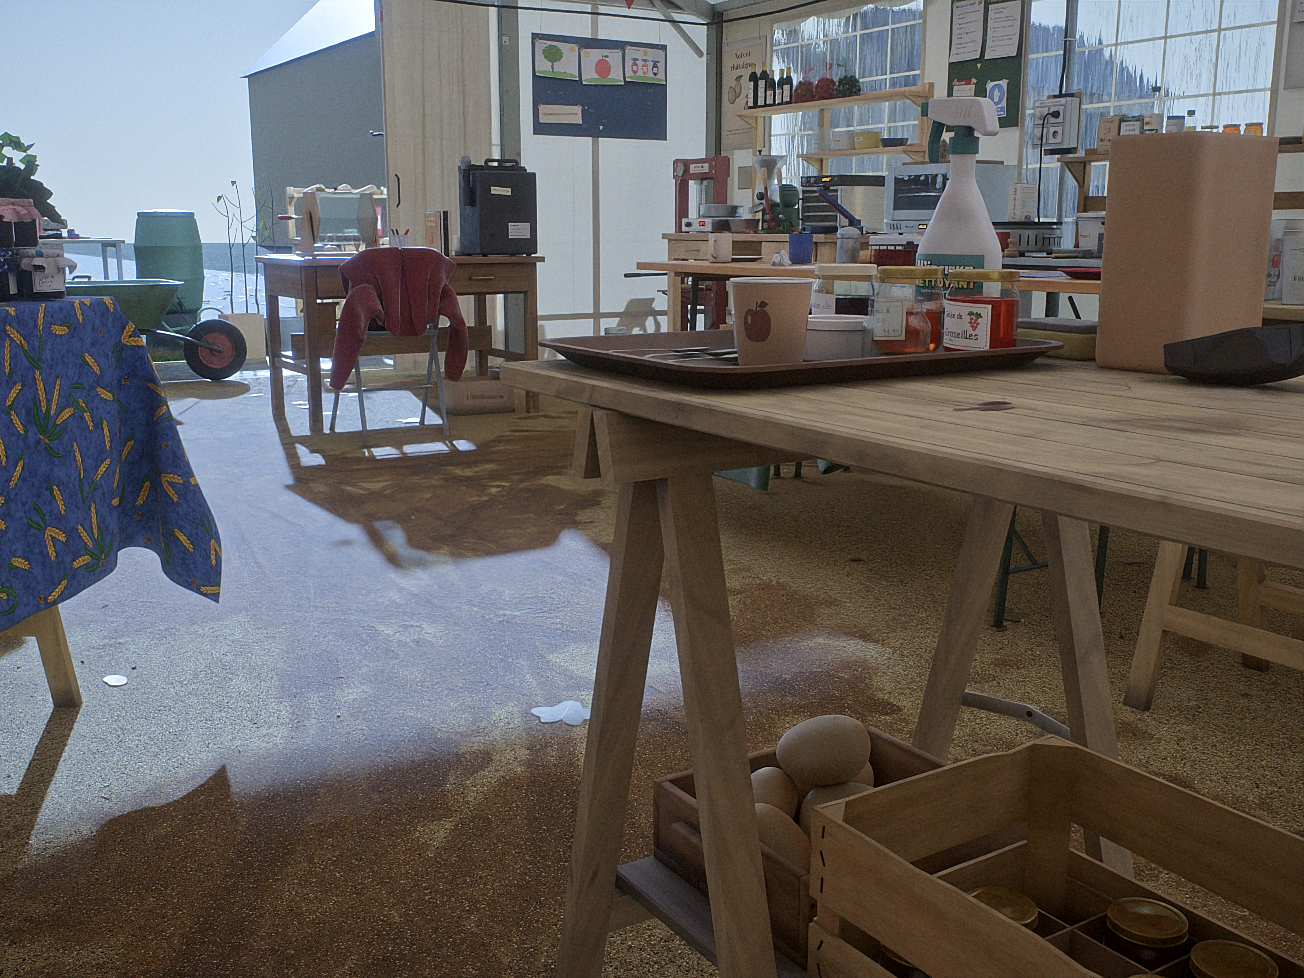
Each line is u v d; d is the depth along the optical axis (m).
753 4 8.014
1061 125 5.980
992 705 1.505
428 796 2.037
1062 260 5.242
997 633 2.859
